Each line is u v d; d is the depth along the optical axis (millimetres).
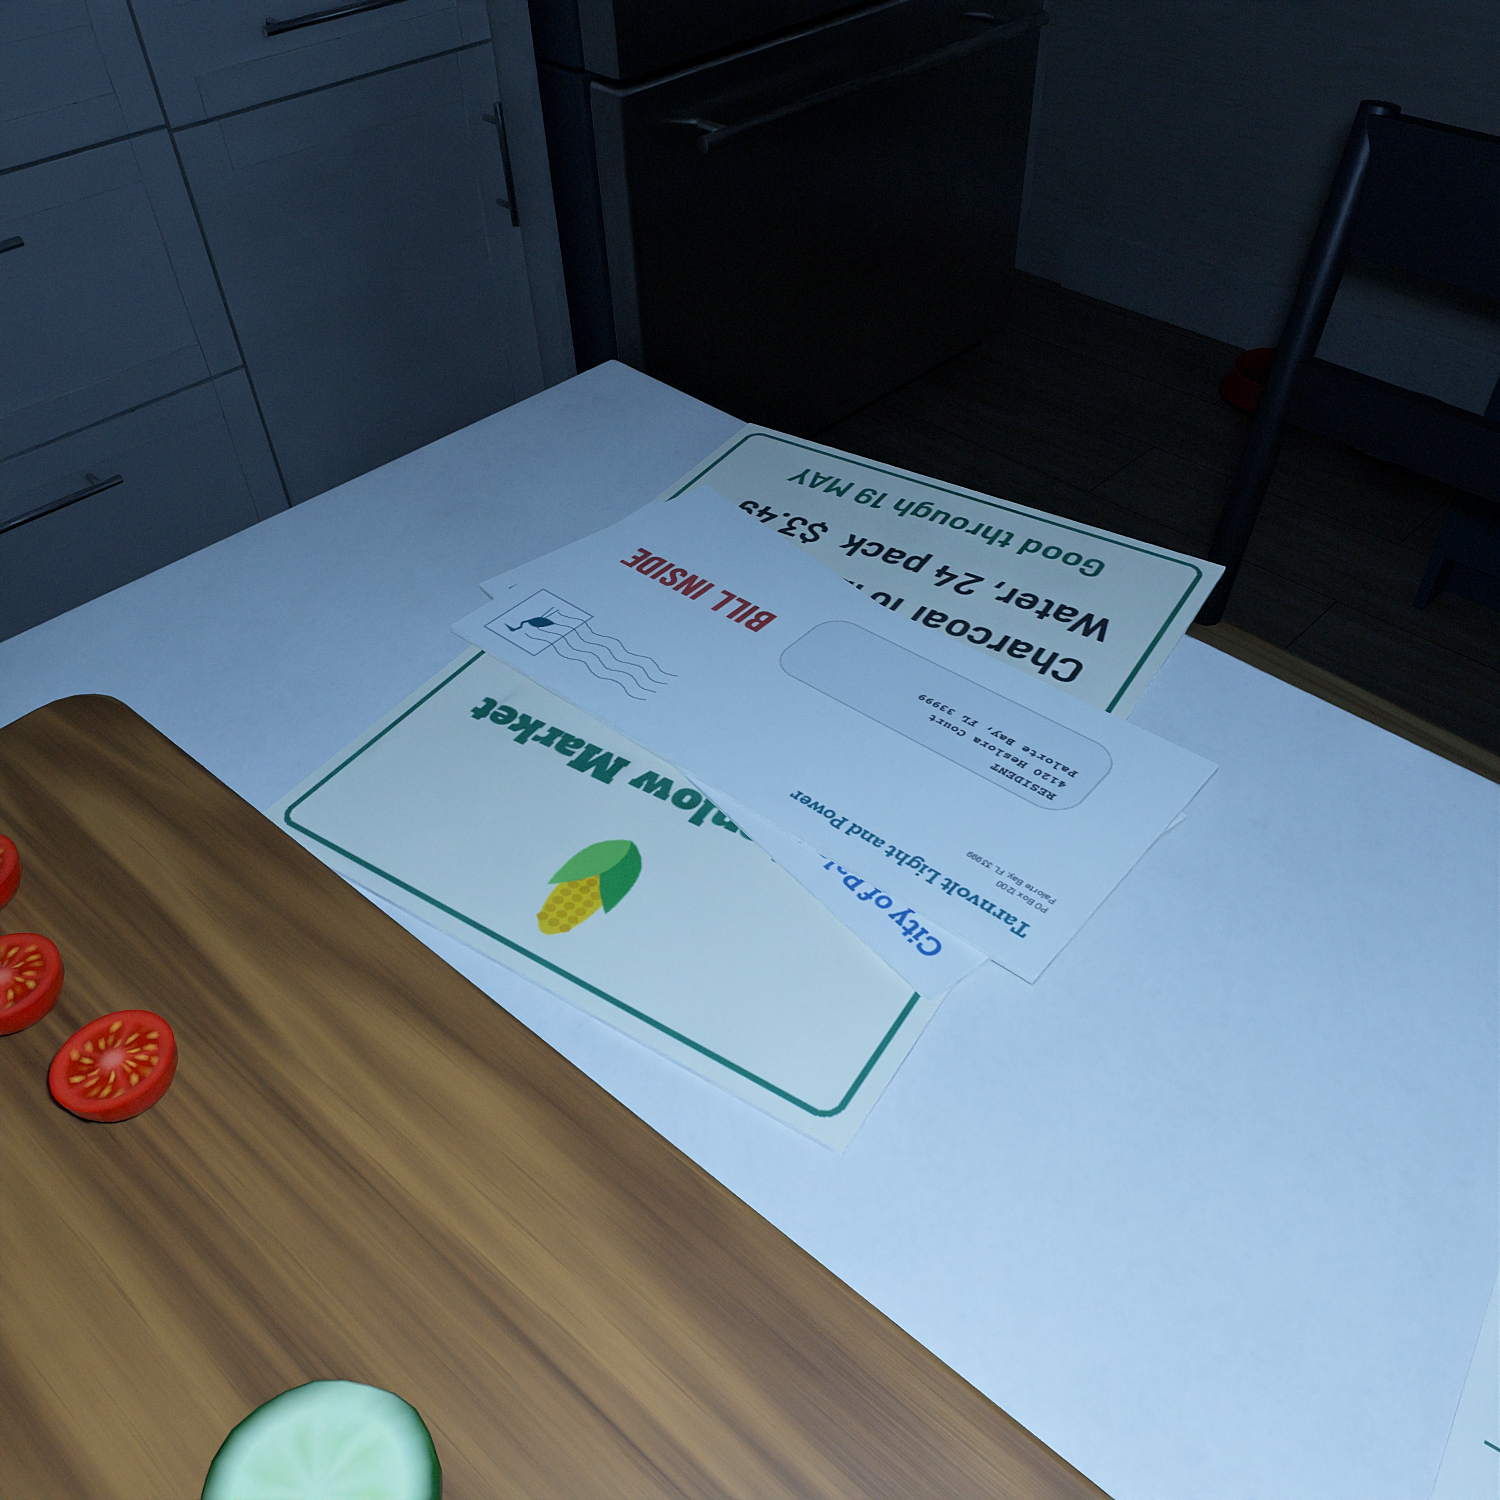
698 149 1756
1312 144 2268
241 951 345
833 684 434
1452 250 726
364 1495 244
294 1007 332
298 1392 258
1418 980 349
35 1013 321
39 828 380
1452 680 1820
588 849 389
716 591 473
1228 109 2341
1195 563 483
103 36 1375
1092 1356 281
